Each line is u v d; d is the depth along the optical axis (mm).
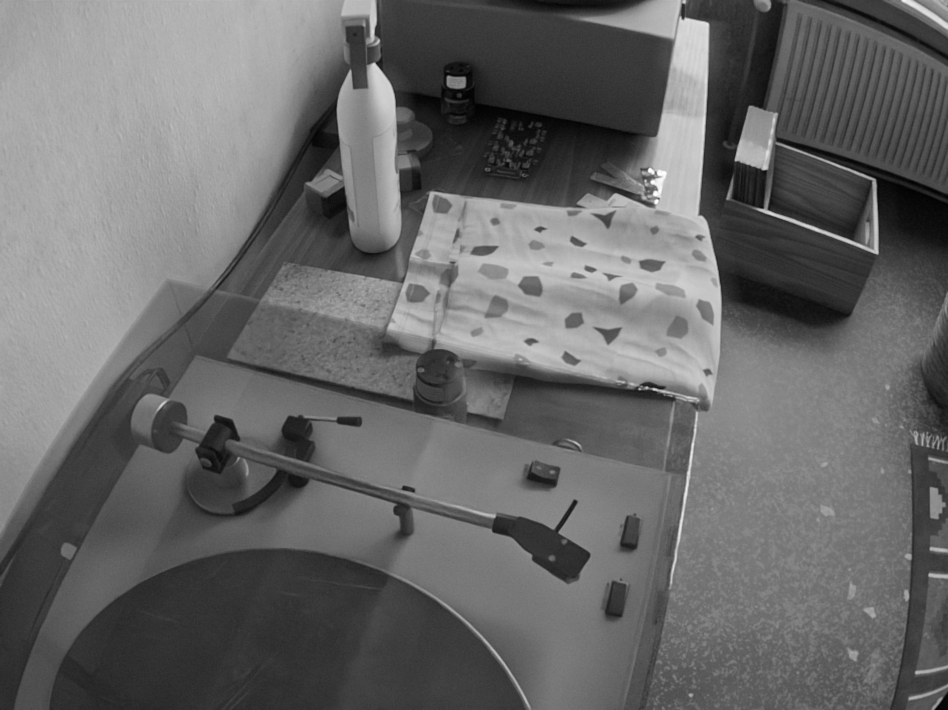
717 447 1548
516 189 816
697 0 2079
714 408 1618
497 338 652
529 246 740
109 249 587
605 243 743
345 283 711
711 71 2245
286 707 368
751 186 1738
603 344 654
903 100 1914
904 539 1366
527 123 903
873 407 1612
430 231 760
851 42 1858
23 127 442
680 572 1355
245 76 729
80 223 540
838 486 1470
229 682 375
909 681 1116
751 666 1213
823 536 1391
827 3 1871
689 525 1424
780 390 1650
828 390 1649
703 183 2181
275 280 714
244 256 830
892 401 1622
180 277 710
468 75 849
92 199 548
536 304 673
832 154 2296
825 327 1786
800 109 2105
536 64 848
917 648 1170
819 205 2022
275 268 730
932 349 1611
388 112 646
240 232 808
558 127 904
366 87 605
